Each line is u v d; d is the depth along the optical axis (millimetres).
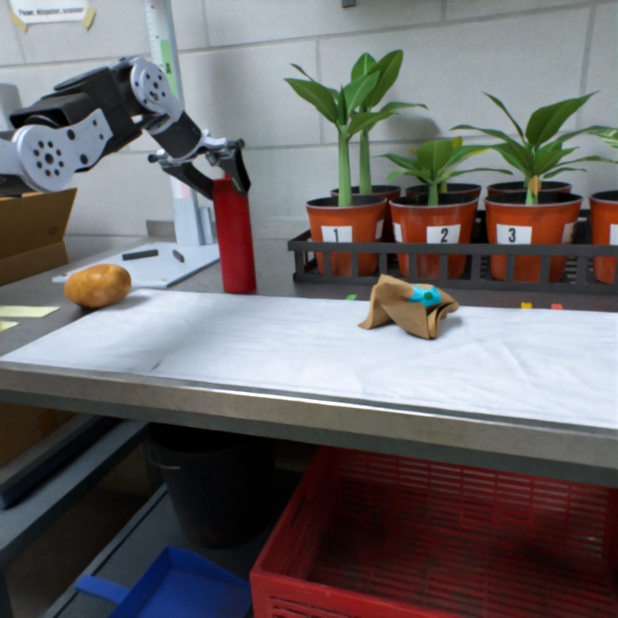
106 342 672
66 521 1619
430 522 1174
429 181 823
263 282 895
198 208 1149
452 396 494
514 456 491
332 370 558
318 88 778
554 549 1097
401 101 1090
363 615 791
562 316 668
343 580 1071
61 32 1278
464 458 508
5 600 1083
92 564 1163
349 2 1058
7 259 1137
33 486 1203
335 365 569
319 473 1122
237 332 678
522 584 1042
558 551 1094
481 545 1138
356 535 1183
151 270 980
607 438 426
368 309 733
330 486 1212
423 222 798
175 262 1031
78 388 592
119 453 1331
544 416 455
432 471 1128
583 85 986
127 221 1392
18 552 1108
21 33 1312
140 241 1289
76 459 1292
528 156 763
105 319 755
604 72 971
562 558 1094
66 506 1220
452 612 992
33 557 1494
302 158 1192
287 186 1224
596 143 1009
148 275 947
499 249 764
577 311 681
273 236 1238
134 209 1374
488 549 1127
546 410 463
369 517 1214
